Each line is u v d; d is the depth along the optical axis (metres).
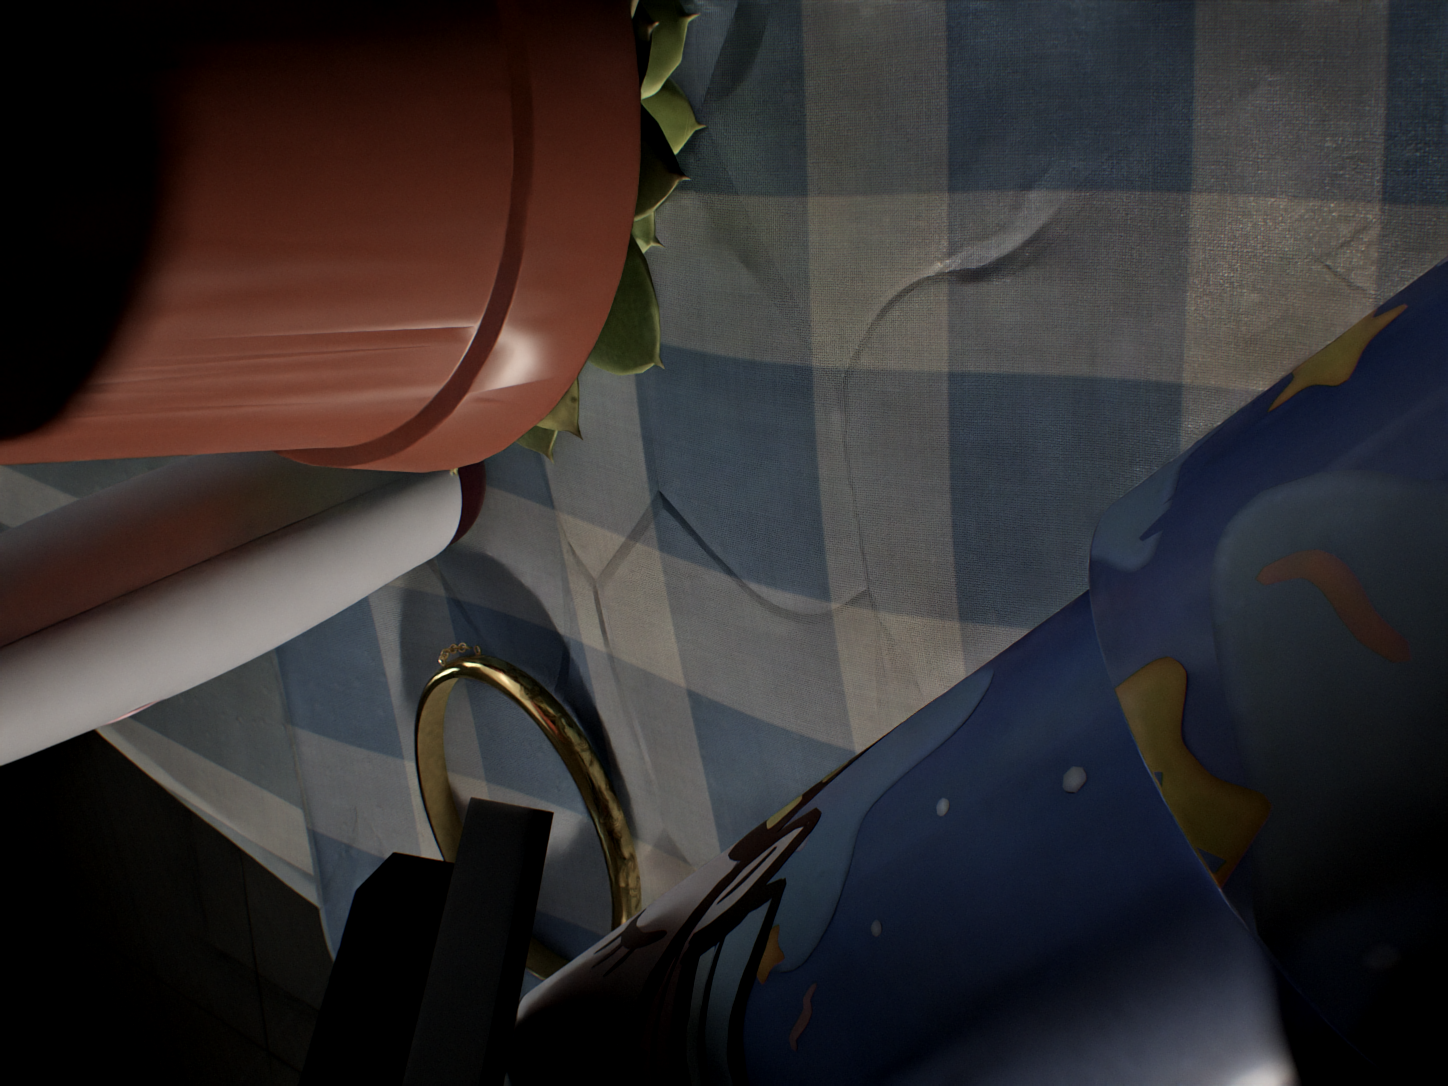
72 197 0.219
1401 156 0.237
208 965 2.515
